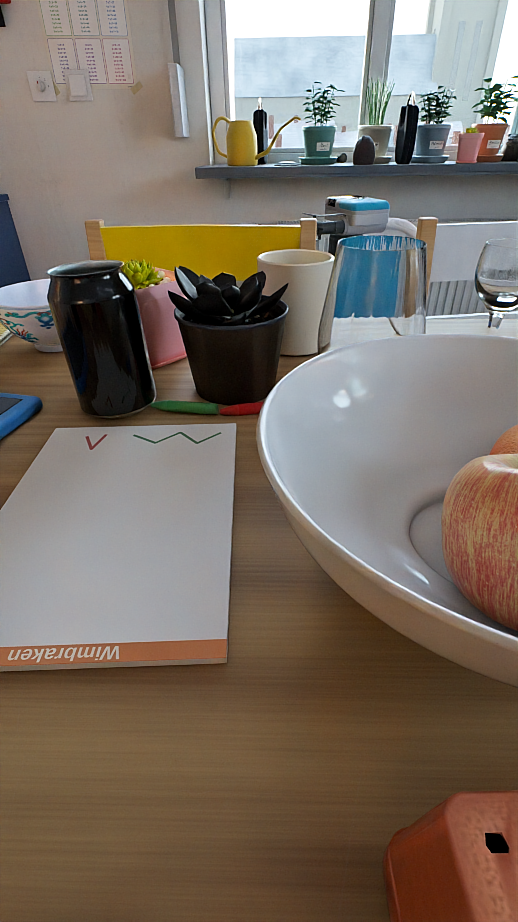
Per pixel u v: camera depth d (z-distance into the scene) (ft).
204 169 5.075
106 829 0.513
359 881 0.474
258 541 0.883
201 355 1.256
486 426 0.994
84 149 5.535
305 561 0.839
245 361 1.248
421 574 0.730
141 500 0.966
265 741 0.586
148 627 0.711
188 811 0.526
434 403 1.024
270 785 0.546
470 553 0.611
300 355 1.644
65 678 0.659
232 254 2.643
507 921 0.291
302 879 0.476
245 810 0.526
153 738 0.591
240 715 0.614
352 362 0.964
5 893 0.470
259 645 0.699
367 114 5.598
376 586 0.450
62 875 0.481
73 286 1.066
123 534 0.882
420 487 0.920
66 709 0.623
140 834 0.509
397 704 0.623
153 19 4.860
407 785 0.544
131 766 0.565
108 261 1.193
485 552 0.589
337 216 3.802
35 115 5.354
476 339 1.001
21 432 1.233
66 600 0.755
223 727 0.601
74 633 0.704
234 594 0.779
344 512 0.791
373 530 0.799
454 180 5.642
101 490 0.996
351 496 0.840
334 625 0.726
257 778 0.552
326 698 0.631
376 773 0.555
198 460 1.087
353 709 0.618
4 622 0.722
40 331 1.584
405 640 0.703
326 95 5.111
